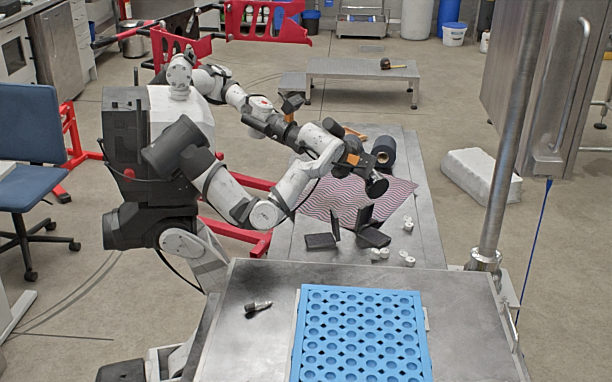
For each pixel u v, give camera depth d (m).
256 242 3.192
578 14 1.321
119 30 6.362
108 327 2.746
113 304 2.888
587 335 2.736
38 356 2.581
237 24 3.416
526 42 1.327
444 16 7.211
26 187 2.940
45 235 3.410
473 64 6.418
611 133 4.806
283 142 1.890
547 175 1.523
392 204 2.063
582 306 2.916
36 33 4.688
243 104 1.956
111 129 1.534
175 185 1.650
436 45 7.071
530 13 1.299
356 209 2.030
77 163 4.183
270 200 1.550
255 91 5.585
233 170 4.154
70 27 5.120
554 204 3.790
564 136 1.467
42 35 4.691
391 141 2.319
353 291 1.424
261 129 1.867
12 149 3.162
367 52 6.776
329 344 1.272
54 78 4.883
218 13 7.254
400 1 7.485
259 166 4.212
